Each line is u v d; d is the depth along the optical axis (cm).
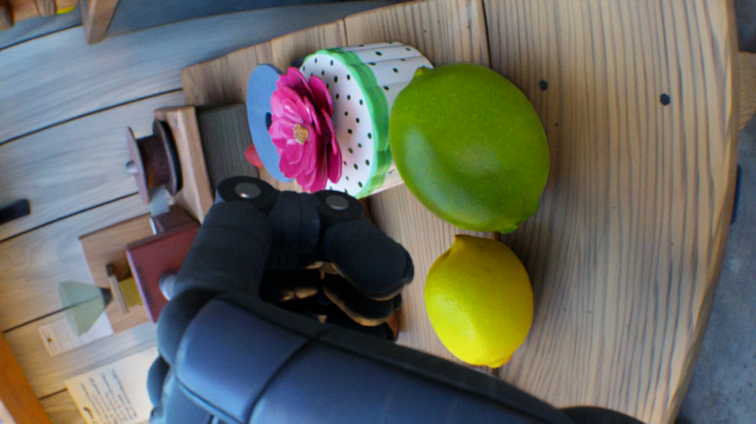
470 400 5.6
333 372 5.9
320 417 5.6
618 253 16.8
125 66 59.6
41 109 53.3
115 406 68.6
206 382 6.0
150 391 7.7
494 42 18.7
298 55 33.0
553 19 15.9
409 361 6.1
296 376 5.8
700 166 12.7
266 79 30.3
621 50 13.9
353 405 5.6
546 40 16.5
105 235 46.8
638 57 13.4
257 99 32.5
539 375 22.5
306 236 10.1
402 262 9.7
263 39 71.6
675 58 12.2
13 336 55.9
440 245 26.6
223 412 6.0
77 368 63.6
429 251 27.6
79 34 53.9
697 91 11.9
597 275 18.0
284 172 23.8
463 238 20.2
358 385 5.7
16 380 52.0
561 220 18.9
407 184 17.4
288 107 22.4
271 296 13.0
